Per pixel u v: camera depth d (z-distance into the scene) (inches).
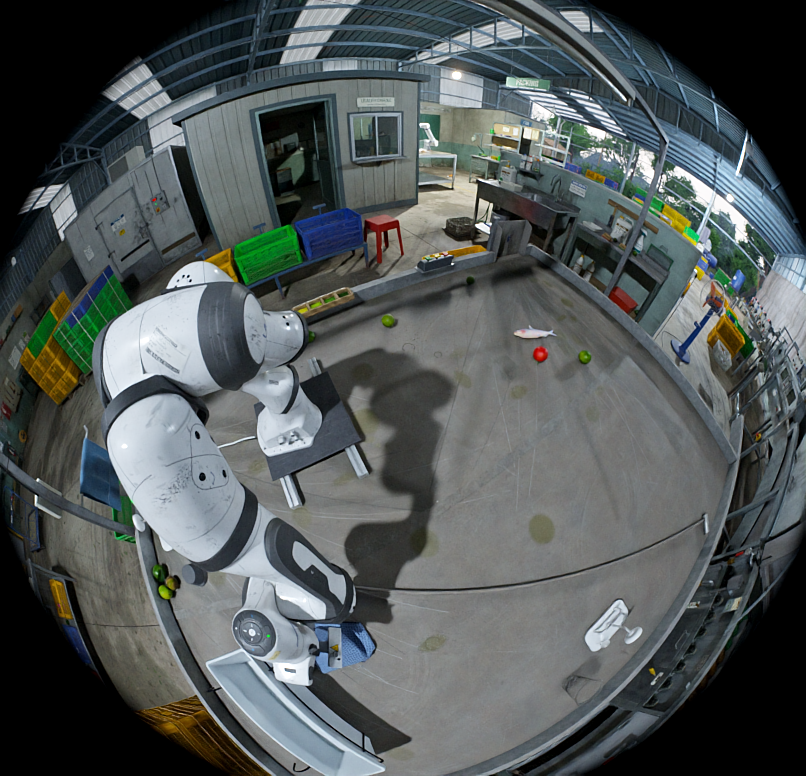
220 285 6.95
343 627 18.30
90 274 82.65
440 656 16.53
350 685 13.98
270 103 63.62
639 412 32.44
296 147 186.83
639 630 10.65
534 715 9.28
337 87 71.61
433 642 17.58
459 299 46.53
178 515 5.18
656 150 150.48
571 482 27.10
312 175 223.99
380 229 95.11
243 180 91.76
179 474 5.32
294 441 28.49
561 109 213.58
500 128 167.53
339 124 92.44
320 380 34.02
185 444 5.71
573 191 77.00
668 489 24.35
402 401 33.97
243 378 8.02
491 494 26.95
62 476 37.49
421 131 235.47
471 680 14.33
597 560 20.97
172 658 19.13
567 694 10.33
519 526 24.64
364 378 36.05
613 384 35.71
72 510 8.33
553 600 19.11
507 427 31.75
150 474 4.54
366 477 28.21
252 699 8.61
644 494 24.73
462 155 263.00
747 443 48.54
